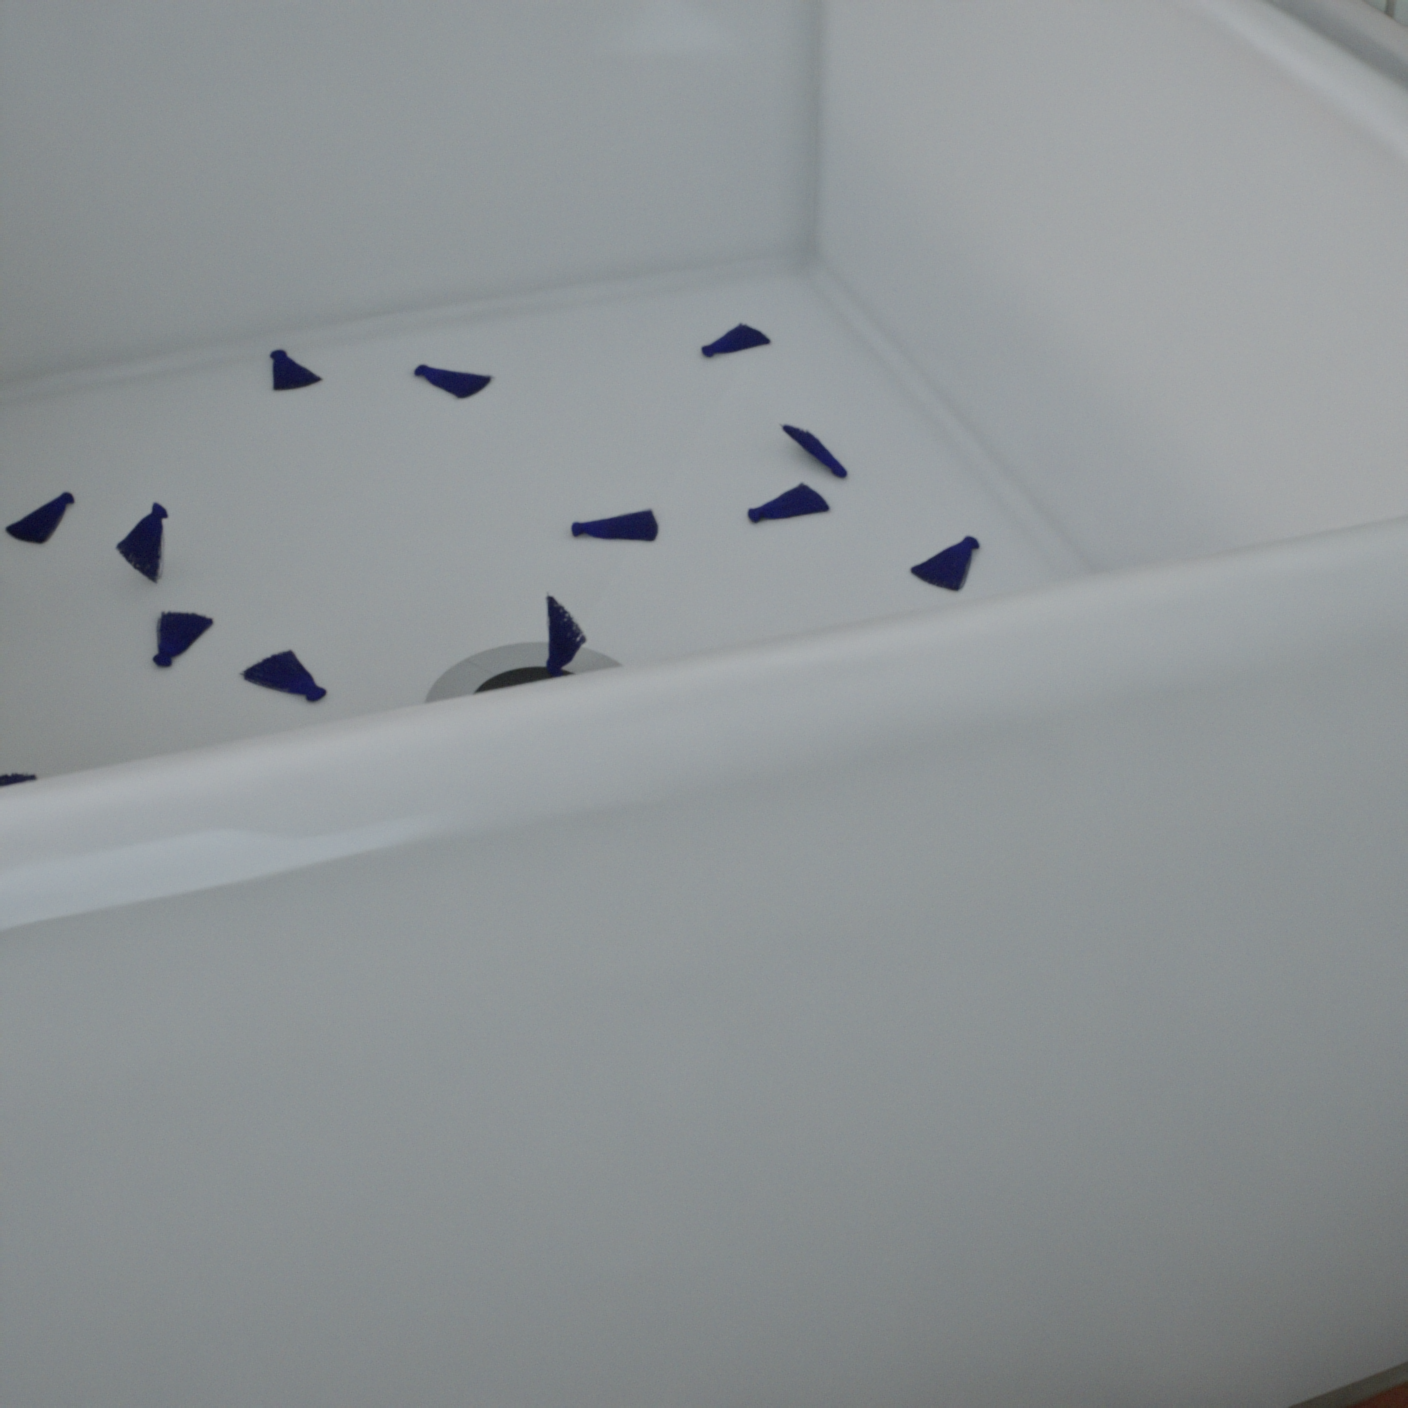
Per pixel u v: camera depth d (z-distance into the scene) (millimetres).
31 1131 321
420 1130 348
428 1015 334
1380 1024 419
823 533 772
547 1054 347
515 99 860
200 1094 328
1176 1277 448
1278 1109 424
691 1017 352
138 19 789
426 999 332
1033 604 348
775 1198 386
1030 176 727
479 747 319
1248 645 350
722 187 913
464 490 795
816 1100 374
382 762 316
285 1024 325
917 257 835
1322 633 353
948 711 336
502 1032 341
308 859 310
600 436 826
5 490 799
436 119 854
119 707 691
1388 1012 418
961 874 354
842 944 354
